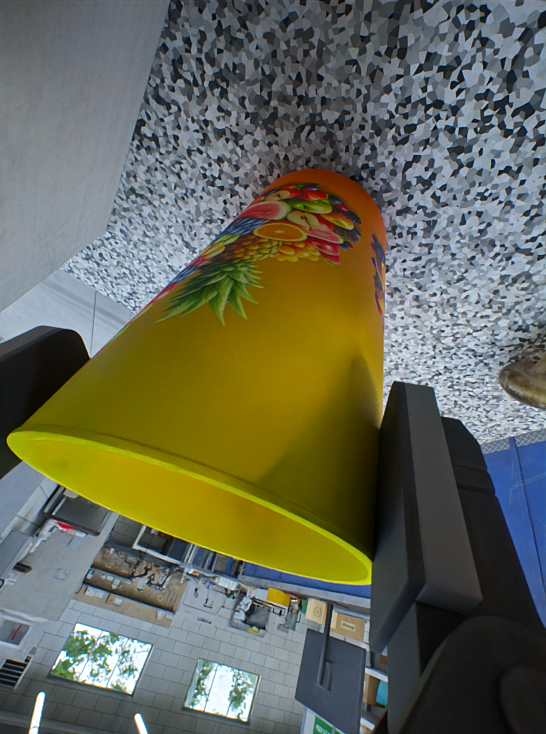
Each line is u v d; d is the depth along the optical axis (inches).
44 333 2.73
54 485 105.21
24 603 111.53
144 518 3.84
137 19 3.53
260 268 2.77
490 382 7.16
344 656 59.44
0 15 2.30
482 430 8.57
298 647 302.66
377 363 3.04
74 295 67.88
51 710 209.81
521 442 49.23
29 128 3.20
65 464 3.09
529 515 43.10
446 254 5.25
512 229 4.71
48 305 73.60
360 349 2.76
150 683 239.63
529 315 5.68
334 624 75.15
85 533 110.94
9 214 3.77
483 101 3.77
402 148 4.33
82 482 3.33
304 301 2.61
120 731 221.54
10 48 2.51
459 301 5.84
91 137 4.19
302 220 3.51
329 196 4.11
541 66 3.44
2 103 2.76
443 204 4.71
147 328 2.33
